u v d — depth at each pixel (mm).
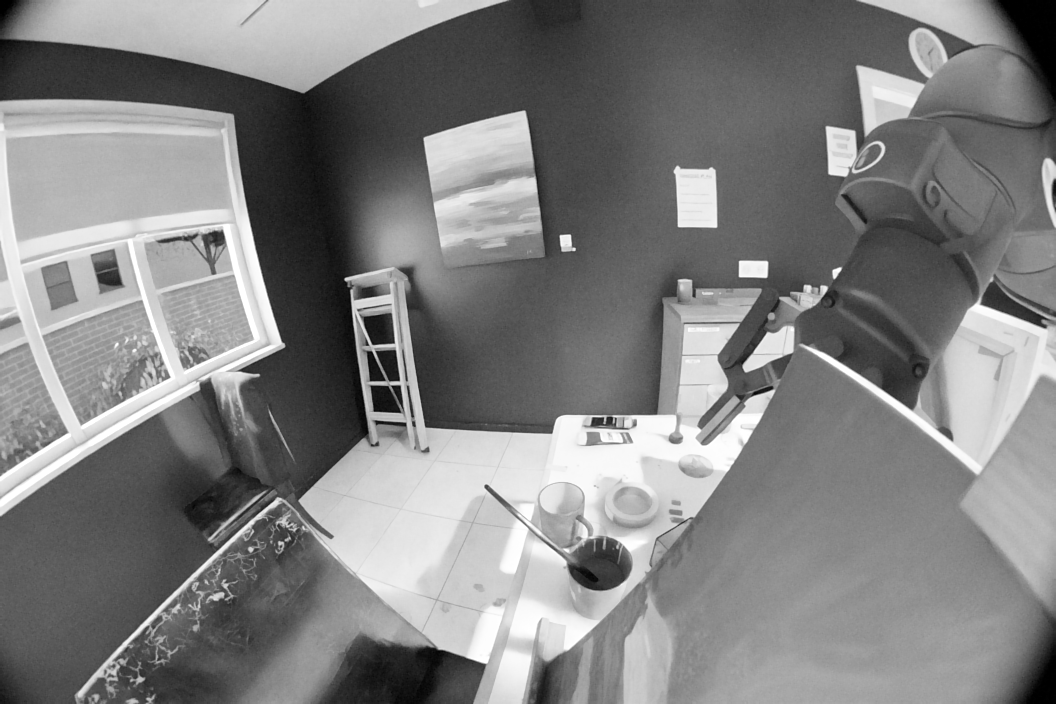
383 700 380
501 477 1769
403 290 1892
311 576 367
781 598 67
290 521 366
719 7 799
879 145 74
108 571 597
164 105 733
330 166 1714
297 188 1656
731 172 1187
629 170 1340
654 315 1613
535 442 2043
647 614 144
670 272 1495
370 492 1752
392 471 1929
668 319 1471
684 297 1340
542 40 1134
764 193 1172
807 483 75
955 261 61
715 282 1442
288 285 1690
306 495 1749
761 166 1120
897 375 91
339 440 2118
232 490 1102
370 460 2064
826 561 57
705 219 1327
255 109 1220
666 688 96
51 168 390
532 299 1769
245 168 1272
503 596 1083
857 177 88
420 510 1586
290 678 272
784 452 91
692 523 139
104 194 651
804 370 89
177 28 521
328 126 1592
